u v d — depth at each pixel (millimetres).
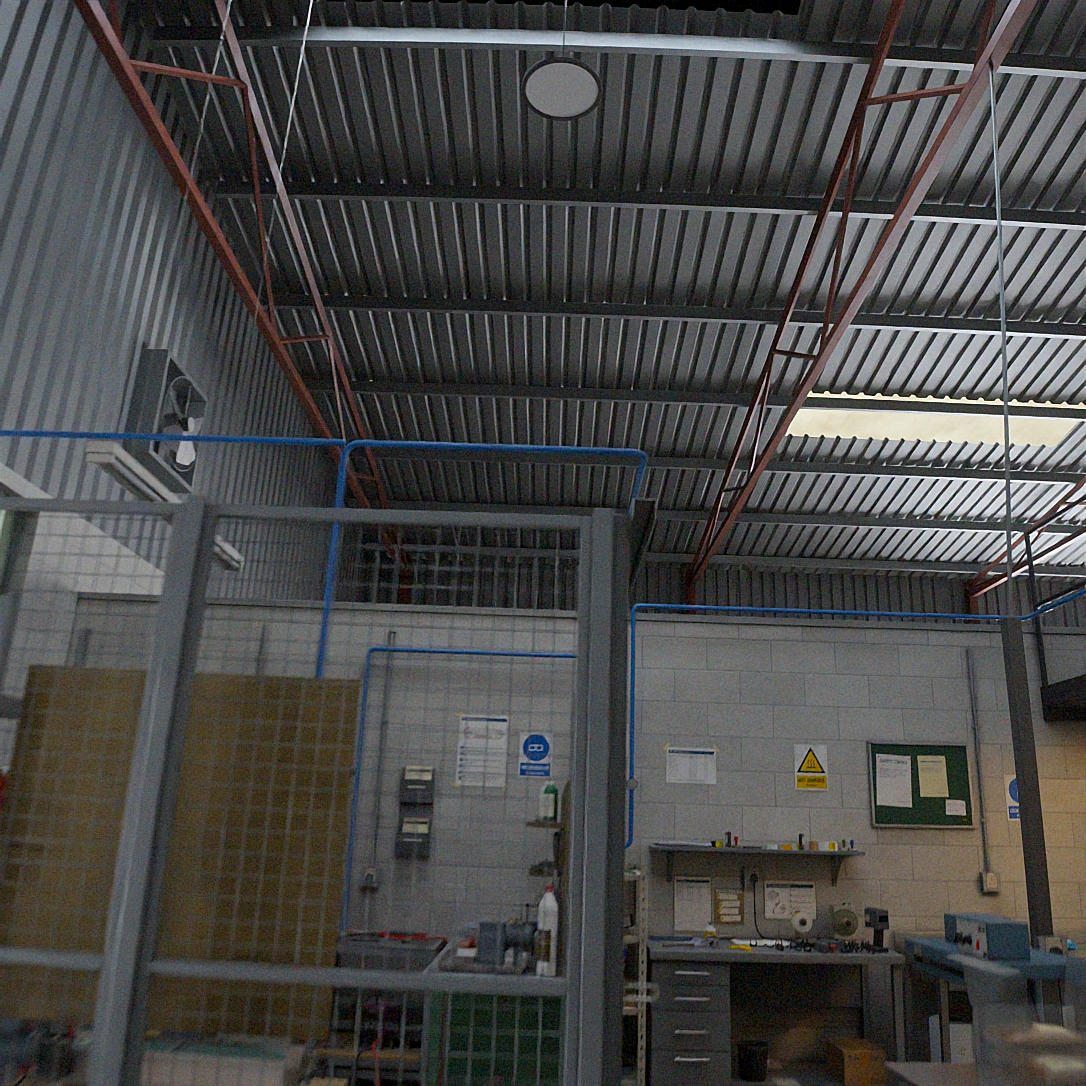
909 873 5140
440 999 3263
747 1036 4878
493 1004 3834
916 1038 4869
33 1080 2146
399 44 6261
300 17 6281
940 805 5244
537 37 6241
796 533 13432
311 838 2121
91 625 5586
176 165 5391
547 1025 3808
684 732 5391
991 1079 2342
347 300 8910
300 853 2111
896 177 7344
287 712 2212
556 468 11947
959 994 4937
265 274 7216
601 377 10127
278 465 9981
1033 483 11808
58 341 5510
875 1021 4898
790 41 6238
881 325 8831
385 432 11293
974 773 5313
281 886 2013
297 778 2164
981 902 5088
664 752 5355
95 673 2165
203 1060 2085
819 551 13971
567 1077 1884
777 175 7391
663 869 5151
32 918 2061
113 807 2140
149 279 6658
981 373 9757
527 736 5379
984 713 5422
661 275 8543
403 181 7605
